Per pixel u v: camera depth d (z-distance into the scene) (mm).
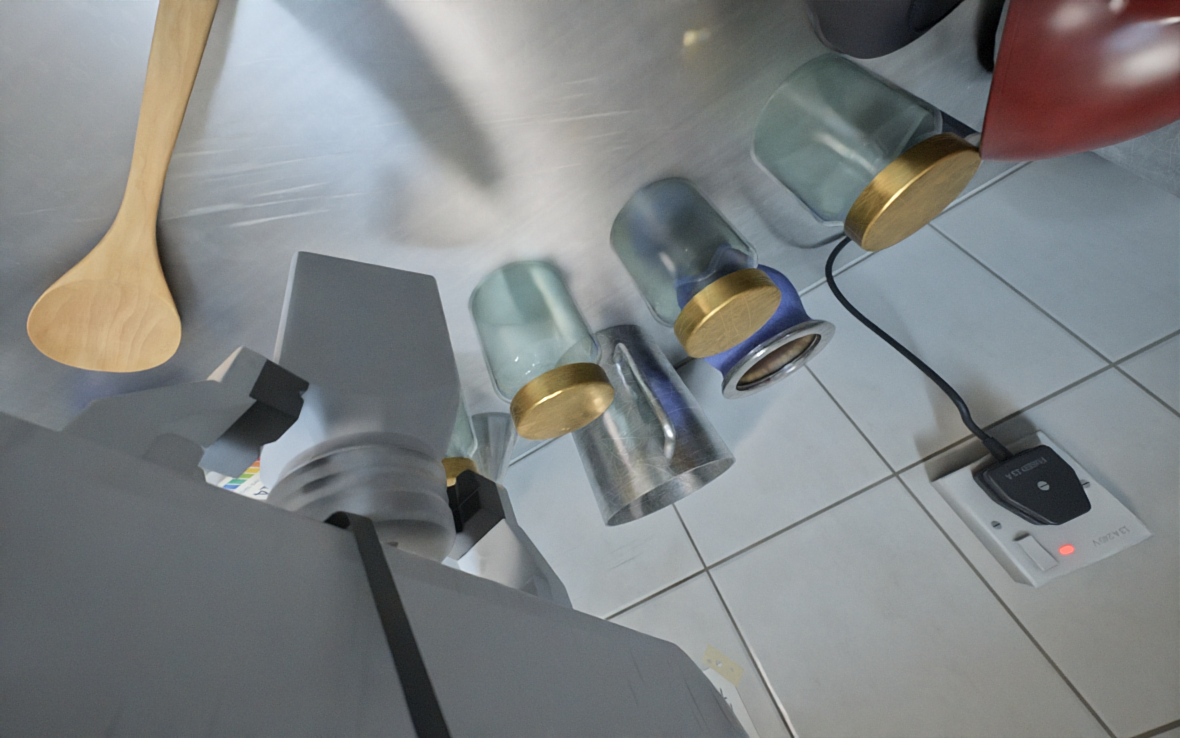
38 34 122
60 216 158
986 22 267
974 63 292
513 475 536
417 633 56
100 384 219
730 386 313
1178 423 335
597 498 335
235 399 73
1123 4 126
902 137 326
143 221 157
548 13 169
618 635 98
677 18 190
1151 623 302
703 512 438
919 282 445
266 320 229
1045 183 437
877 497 389
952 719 320
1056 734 299
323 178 184
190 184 166
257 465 301
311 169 179
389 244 222
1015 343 394
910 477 385
